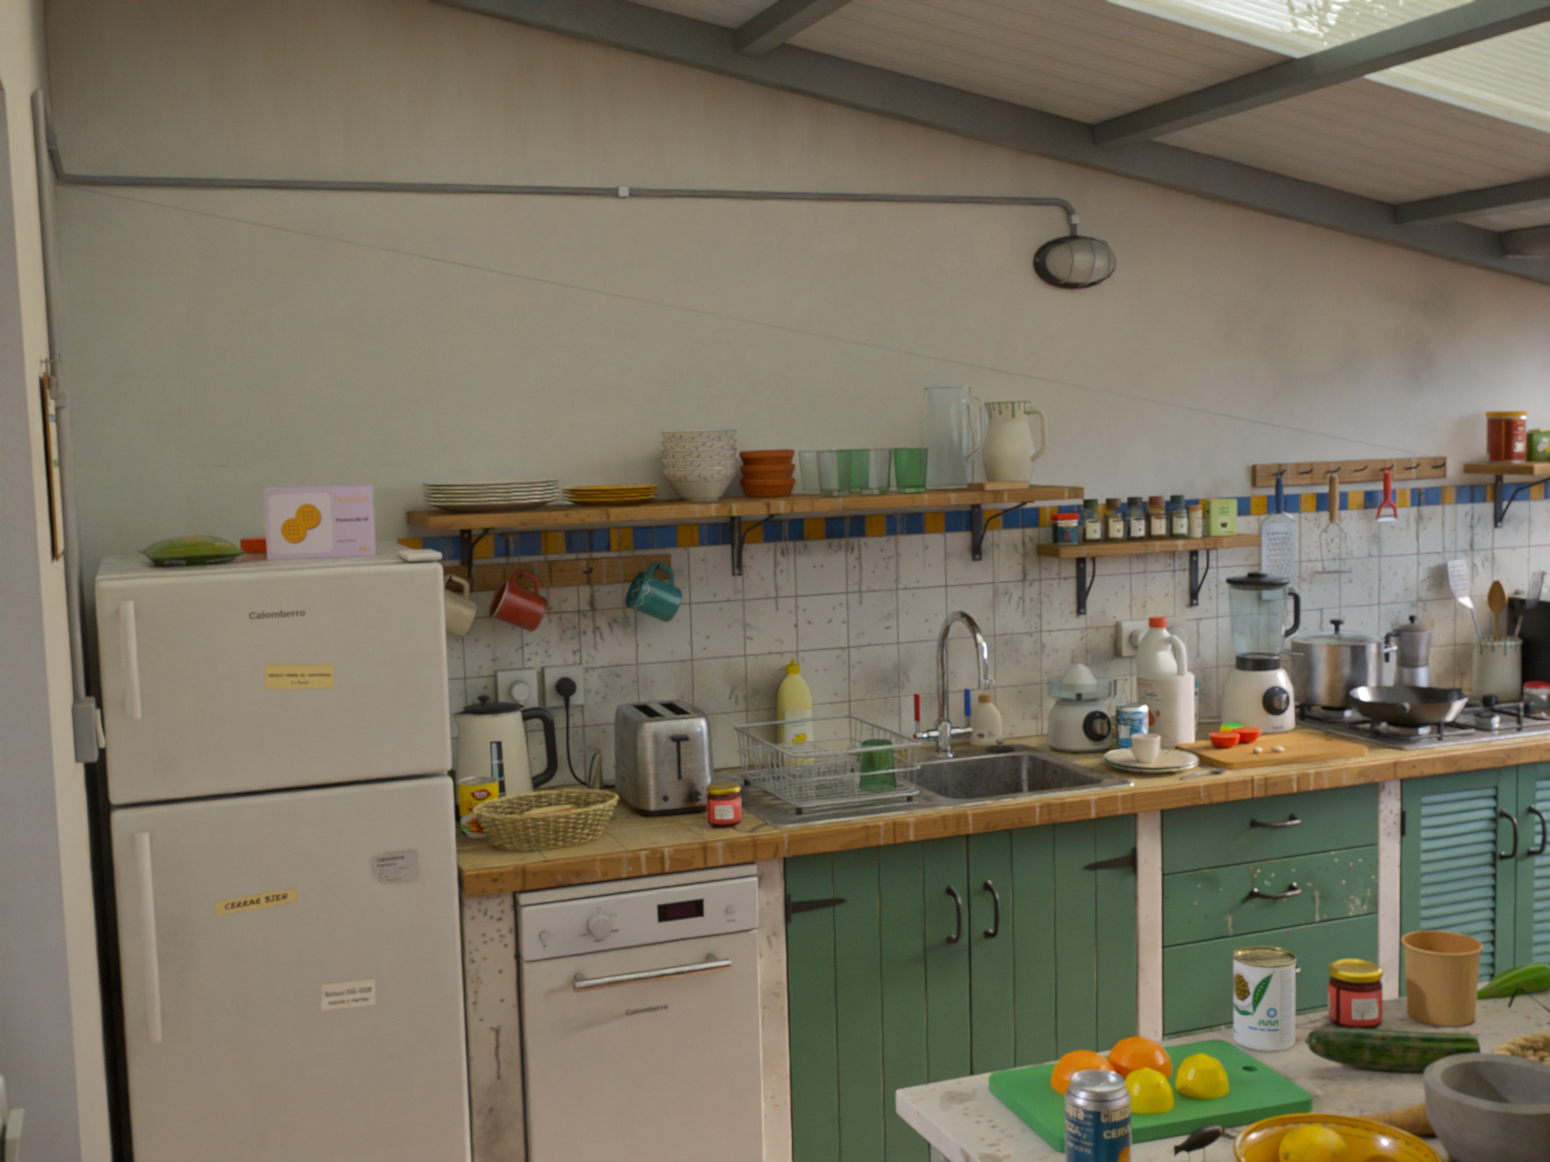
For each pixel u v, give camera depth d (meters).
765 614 3.739
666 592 3.546
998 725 3.911
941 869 3.299
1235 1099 1.878
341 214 3.352
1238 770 3.571
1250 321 4.145
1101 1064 1.910
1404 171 3.868
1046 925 3.396
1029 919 3.380
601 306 3.557
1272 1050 2.056
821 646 3.794
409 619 2.829
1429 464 4.357
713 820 3.185
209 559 2.883
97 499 3.234
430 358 3.438
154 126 3.216
